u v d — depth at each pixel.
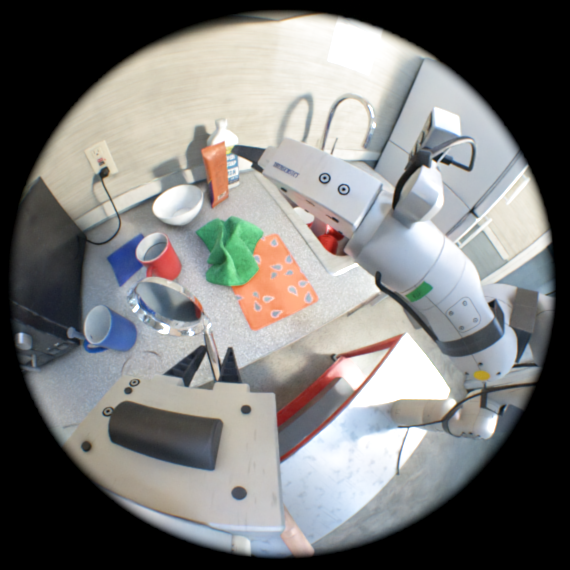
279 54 0.278
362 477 0.336
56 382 0.215
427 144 0.104
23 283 0.134
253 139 0.528
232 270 0.388
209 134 0.442
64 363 0.246
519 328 0.074
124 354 0.302
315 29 0.209
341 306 0.420
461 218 0.573
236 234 0.405
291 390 1.103
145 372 0.296
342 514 0.266
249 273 0.417
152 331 0.338
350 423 0.423
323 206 0.113
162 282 0.156
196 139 0.436
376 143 0.750
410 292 0.131
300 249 0.482
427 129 0.090
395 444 0.387
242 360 0.341
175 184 0.521
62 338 0.217
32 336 0.147
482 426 0.154
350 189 0.104
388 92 0.470
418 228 0.110
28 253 0.153
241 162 0.580
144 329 0.336
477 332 0.095
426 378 0.497
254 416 0.085
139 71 0.174
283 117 0.491
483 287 0.125
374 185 0.098
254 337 0.365
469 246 0.940
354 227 0.113
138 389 0.087
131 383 0.089
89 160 0.276
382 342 0.696
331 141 0.660
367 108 0.348
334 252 0.613
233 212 0.519
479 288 0.097
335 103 0.422
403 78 0.398
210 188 0.449
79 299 0.316
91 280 0.361
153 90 0.241
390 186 0.750
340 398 0.828
